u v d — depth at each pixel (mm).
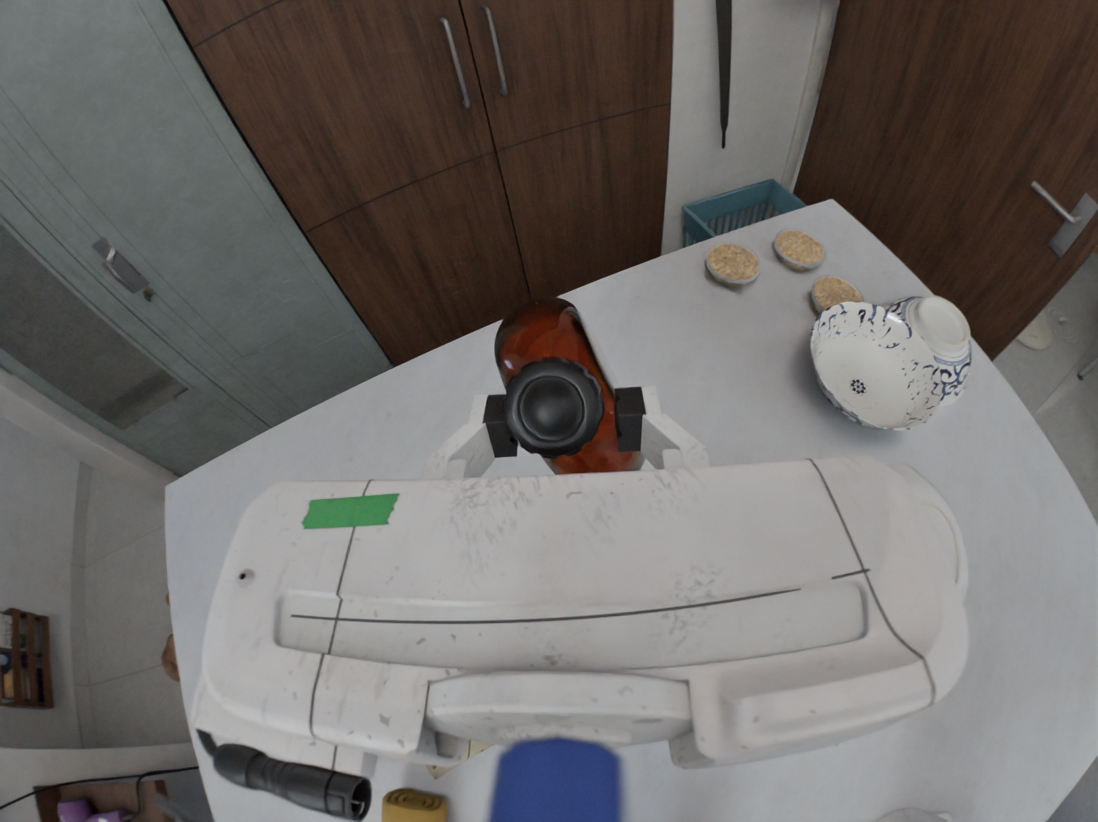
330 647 93
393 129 775
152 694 1224
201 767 446
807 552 95
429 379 700
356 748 82
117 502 1667
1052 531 429
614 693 70
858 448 552
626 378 653
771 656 79
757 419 595
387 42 625
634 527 107
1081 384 1257
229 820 408
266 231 845
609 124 944
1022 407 526
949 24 528
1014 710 337
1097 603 355
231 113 600
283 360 1162
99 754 564
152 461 1221
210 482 671
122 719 1171
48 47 319
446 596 99
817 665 73
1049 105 424
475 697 72
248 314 990
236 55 522
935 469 516
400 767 446
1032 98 452
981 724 346
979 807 291
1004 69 475
